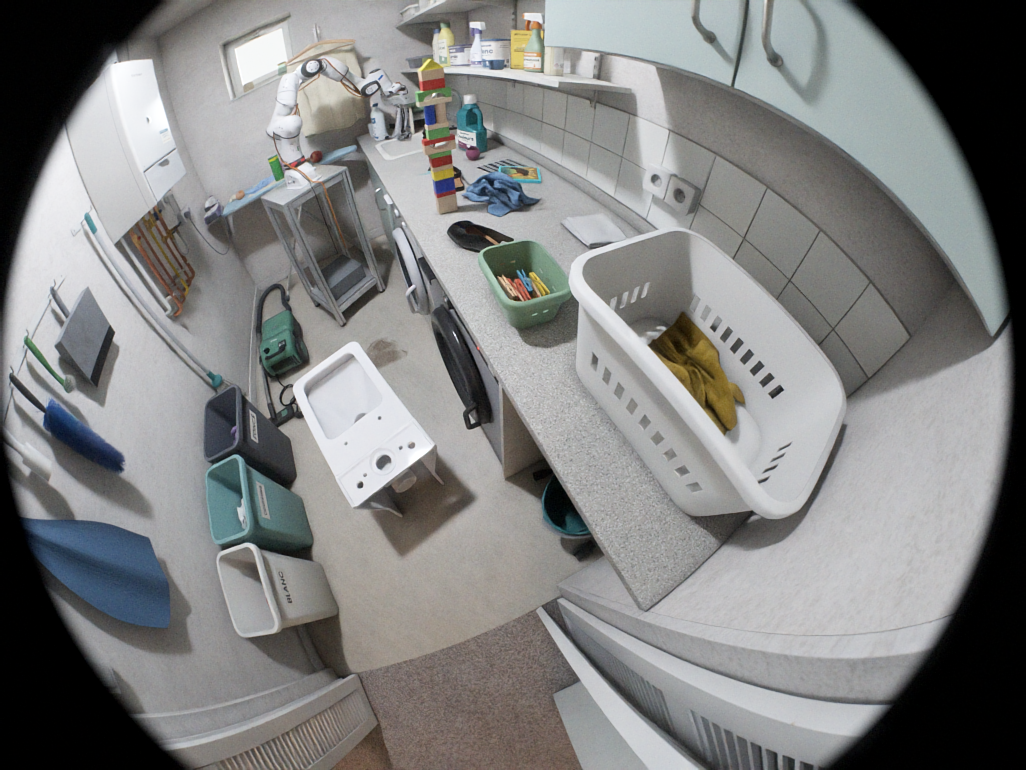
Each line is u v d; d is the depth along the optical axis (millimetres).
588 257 451
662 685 254
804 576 165
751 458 495
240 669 438
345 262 1829
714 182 567
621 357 425
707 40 174
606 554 441
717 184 563
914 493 86
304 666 739
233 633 534
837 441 339
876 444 205
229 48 620
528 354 627
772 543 281
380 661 903
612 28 267
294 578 852
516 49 695
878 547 96
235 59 725
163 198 742
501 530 1256
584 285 416
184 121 763
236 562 747
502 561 1184
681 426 365
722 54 177
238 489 996
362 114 1462
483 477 1383
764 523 358
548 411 562
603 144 819
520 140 1190
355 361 1317
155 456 594
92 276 341
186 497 686
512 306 577
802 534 233
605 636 490
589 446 526
